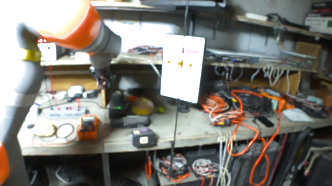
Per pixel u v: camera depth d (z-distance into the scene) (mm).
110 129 949
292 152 1247
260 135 1032
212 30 1545
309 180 1159
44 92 1358
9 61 324
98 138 863
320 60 1998
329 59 1980
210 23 1518
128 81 1542
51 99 1250
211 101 1294
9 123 355
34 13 299
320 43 1905
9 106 344
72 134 872
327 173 1073
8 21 310
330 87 1978
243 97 1300
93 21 362
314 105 1317
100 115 1085
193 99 1074
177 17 1440
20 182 480
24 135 810
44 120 967
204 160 1211
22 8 299
